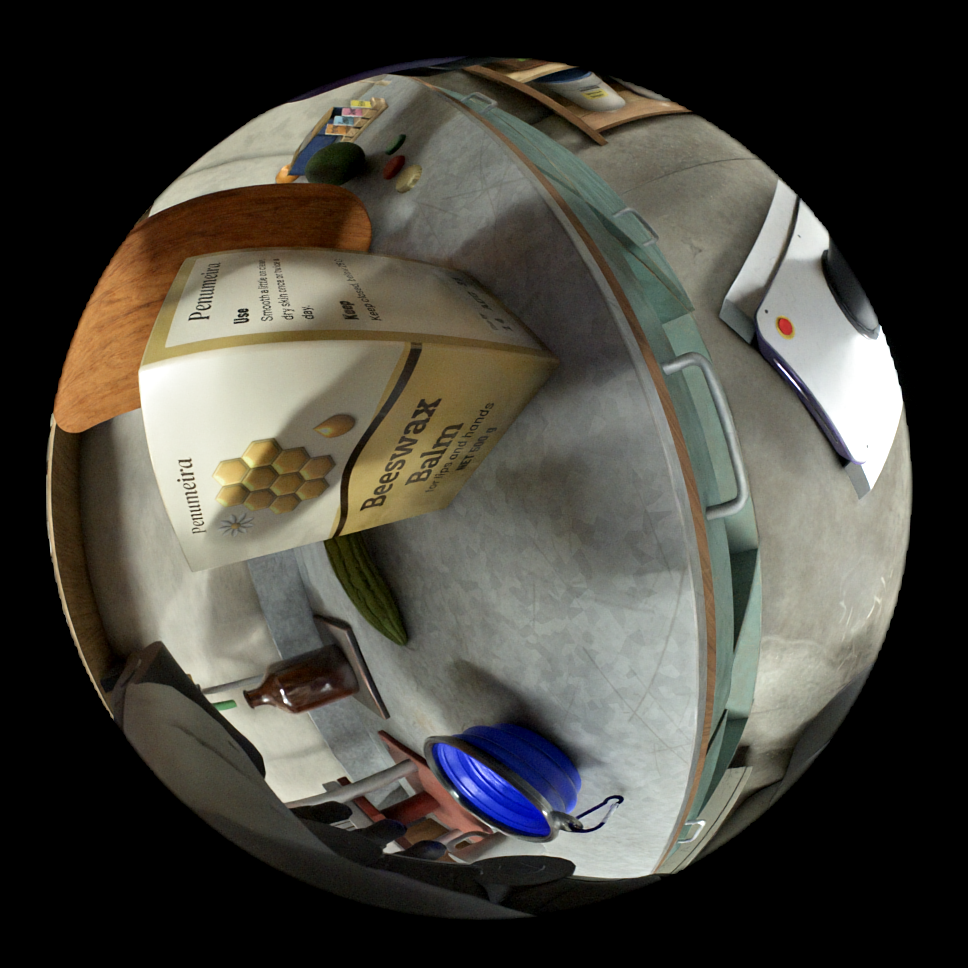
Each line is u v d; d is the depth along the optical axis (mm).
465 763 227
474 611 215
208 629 418
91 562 247
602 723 154
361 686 407
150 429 56
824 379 338
